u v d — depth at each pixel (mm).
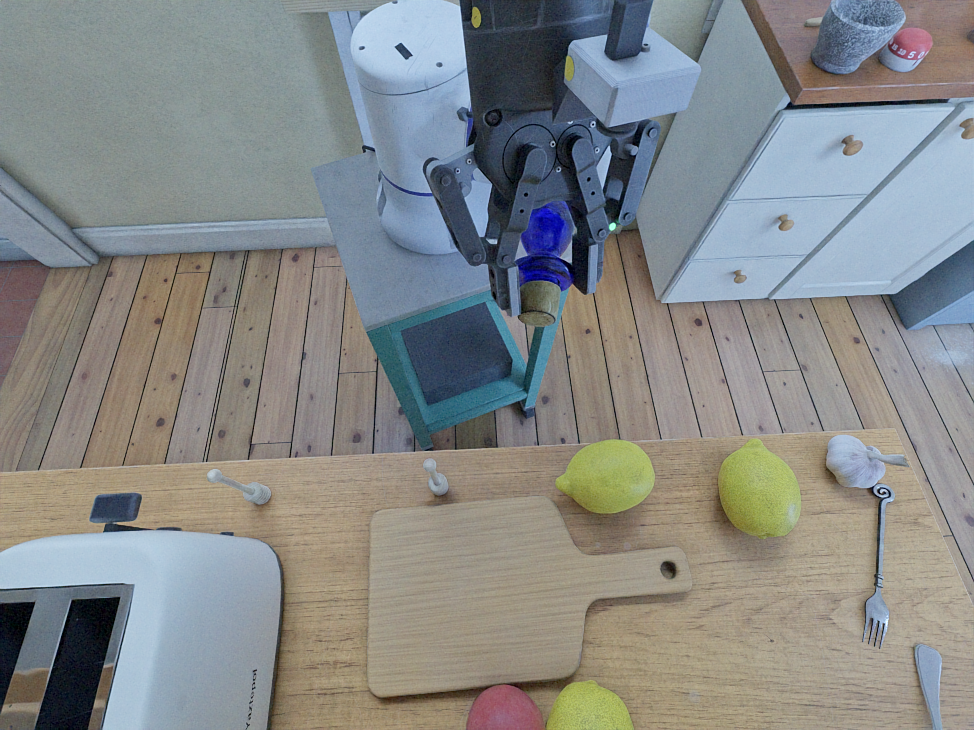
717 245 1262
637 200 285
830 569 487
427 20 548
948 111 916
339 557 497
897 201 1150
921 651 453
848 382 1520
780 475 459
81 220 1614
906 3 946
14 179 1441
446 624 457
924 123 937
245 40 1112
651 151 269
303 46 1130
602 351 1575
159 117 1280
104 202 1546
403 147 594
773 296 1518
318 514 515
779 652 457
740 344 1582
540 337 995
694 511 513
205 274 1724
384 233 774
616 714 388
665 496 520
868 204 1144
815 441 545
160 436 1463
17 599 311
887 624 466
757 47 960
